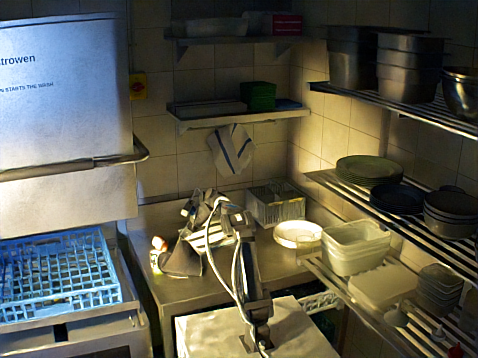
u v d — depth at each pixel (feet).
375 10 5.294
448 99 3.356
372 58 4.300
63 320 5.099
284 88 7.560
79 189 4.423
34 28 3.730
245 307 4.387
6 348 5.085
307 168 7.470
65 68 3.967
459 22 4.158
